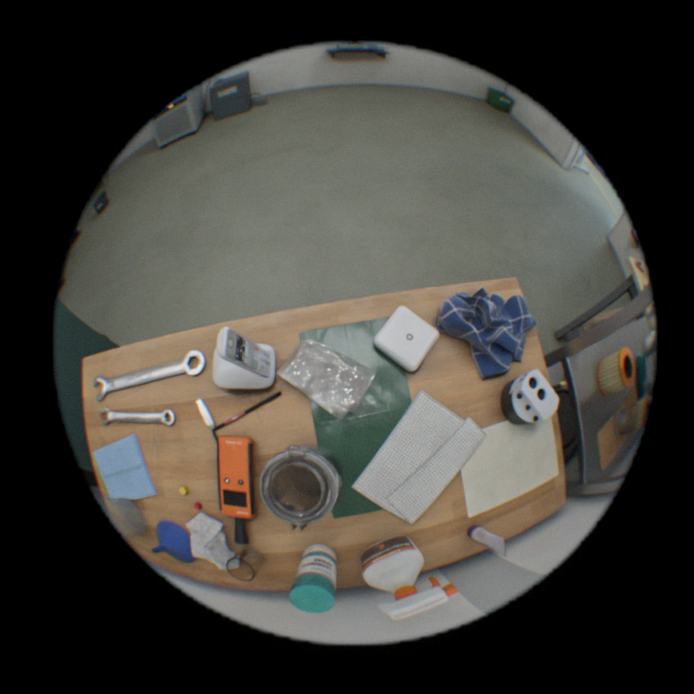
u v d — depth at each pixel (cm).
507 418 57.6
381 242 176.0
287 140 207.2
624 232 163.8
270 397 57.4
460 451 55.2
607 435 54.4
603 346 62.5
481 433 56.1
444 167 202.7
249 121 220.6
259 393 58.1
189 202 184.5
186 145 211.8
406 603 25.2
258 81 213.7
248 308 160.1
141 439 53.2
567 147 195.1
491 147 220.9
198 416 55.9
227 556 43.8
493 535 40.7
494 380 60.7
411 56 195.9
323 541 49.7
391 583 32.9
